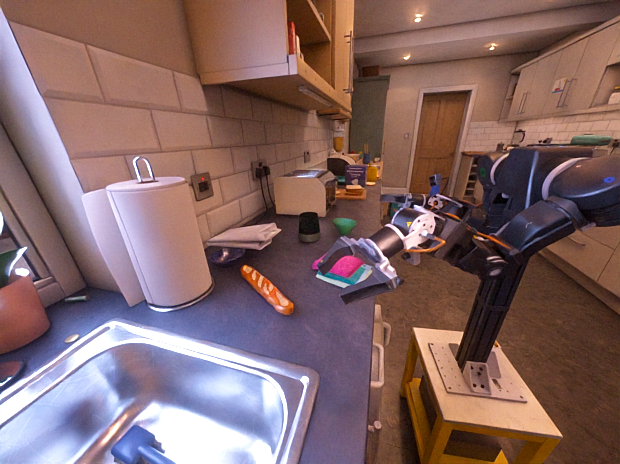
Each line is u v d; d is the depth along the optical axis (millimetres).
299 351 413
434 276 2170
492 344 726
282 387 357
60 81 421
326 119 2335
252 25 628
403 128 4618
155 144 608
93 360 419
